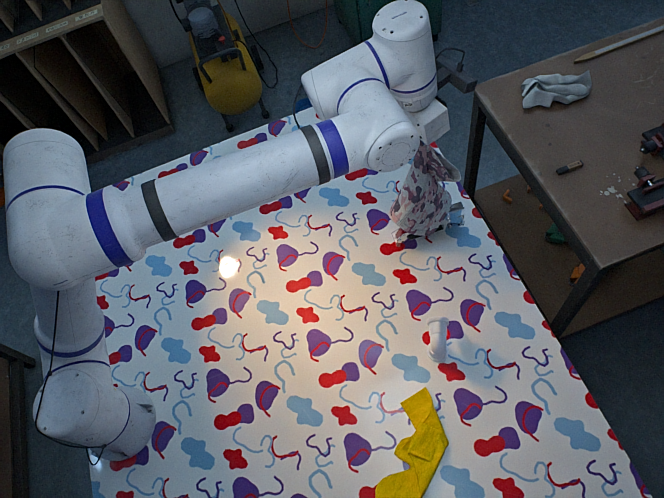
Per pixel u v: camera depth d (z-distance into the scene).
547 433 1.234
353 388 1.361
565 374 1.293
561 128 1.577
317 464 1.284
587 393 1.263
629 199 1.425
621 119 1.558
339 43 3.176
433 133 1.063
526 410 1.267
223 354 1.465
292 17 3.350
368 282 1.503
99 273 0.804
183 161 1.845
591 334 2.094
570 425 1.234
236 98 2.634
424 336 1.399
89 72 2.558
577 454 1.201
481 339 1.370
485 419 1.272
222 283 1.578
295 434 1.327
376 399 1.338
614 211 1.415
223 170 0.802
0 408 2.194
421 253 1.521
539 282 2.028
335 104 0.913
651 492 1.792
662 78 1.610
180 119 3.072
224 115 2.845
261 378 1.414
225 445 1.341
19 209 0.772
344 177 1.698
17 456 2.091
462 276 1.465
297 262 1.572
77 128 3.080
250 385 1.409
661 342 2.033
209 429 1.368
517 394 1.289
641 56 1.666
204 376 1.442
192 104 3.119
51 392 1.180
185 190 0.790
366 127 0.831
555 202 1.458
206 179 0.796
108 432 1.239
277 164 0.810
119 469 1.353
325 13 3.338
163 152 2.963
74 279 0.786
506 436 1.246
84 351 1.219
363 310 1.463
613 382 1.991
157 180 0.809
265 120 2.957
